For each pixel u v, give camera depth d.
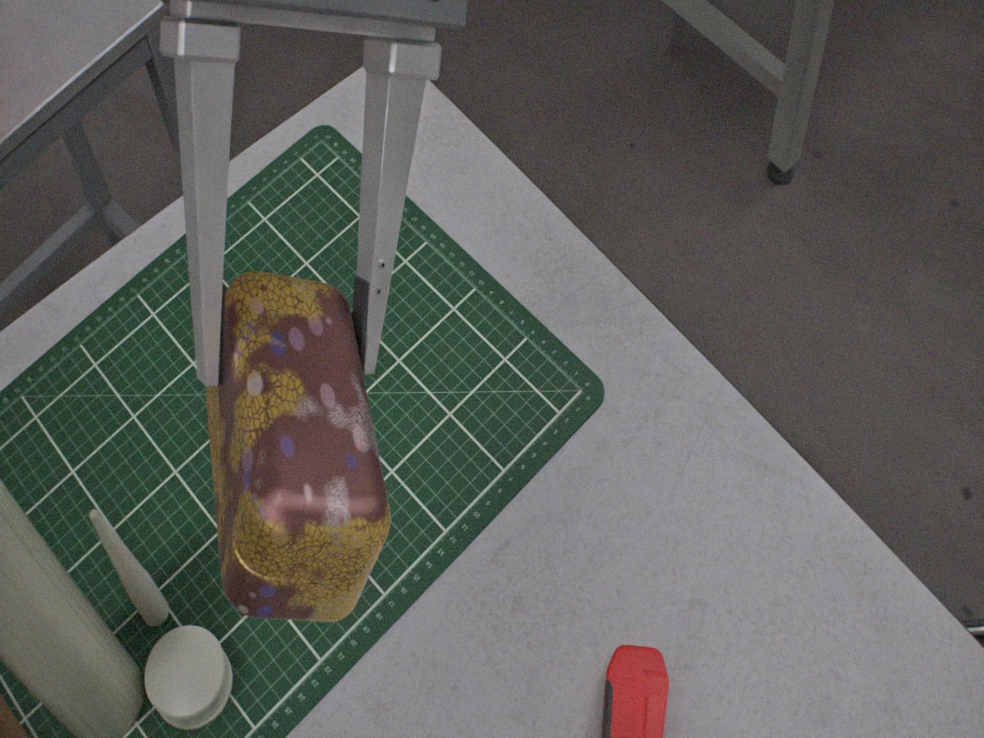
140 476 0.686
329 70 1.932
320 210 0.784
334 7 0.367
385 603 0.639
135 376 0.723
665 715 0.583
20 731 0.606
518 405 0.699
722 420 0.689
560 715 0.605
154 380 0.721
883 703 0.598
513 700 0.610
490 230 0.770
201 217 0.382
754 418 0.689
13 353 0.740
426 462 0.682
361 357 0.434
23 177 1.850
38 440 0.702
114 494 0.681
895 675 0.605
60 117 0.969
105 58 0.977
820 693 0.603
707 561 0.645
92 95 0.987
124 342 0.737
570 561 0.649
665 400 0.698
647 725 0.579
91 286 0.764
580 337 0.724
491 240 0.766
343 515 0.362
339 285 0.751
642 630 0.626
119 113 1.910
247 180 0.804
